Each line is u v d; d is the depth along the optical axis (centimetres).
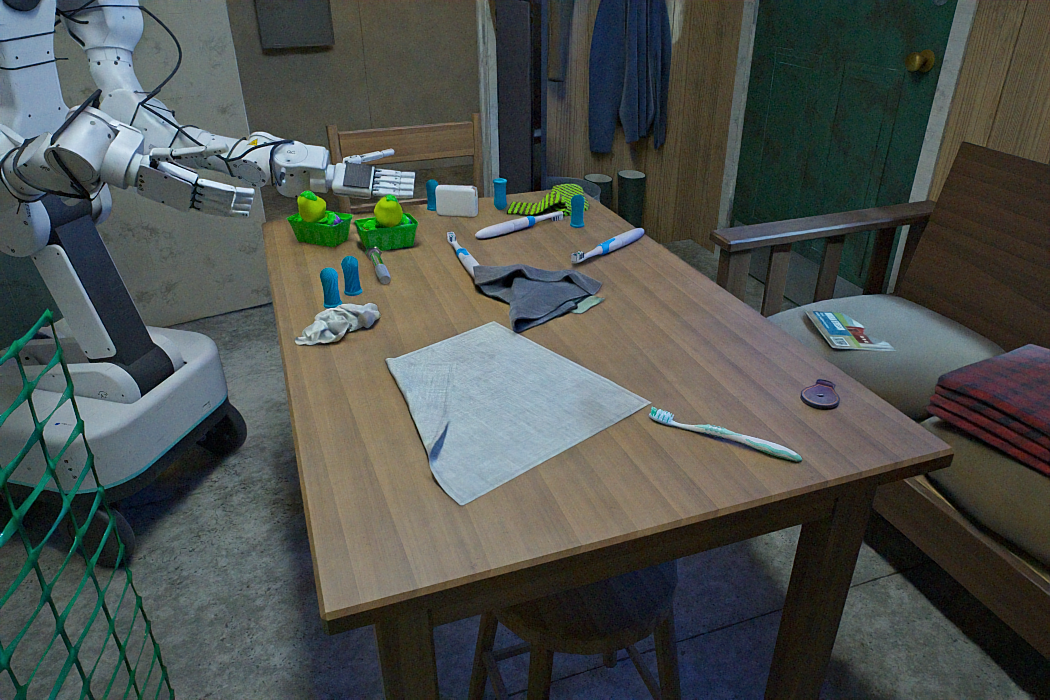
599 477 86.5
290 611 165.7
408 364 109.0
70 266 161.6
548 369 107.8
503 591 83.8
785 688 115.5
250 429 227.0
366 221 151.4
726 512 81.7
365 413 98.5
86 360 190.2
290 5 399.6
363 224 151.1
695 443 92.1
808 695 115.6
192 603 167.9
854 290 265.5
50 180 120.1
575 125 317.7
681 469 87.7
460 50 451.7
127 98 158.4
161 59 248.7
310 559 179.5
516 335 117.0
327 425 96.2
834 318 195.6
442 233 157.7
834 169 264.5
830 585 103.8
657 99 314.2
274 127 436.4
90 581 173.9
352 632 160.5
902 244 240.3
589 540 77.5
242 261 290.0
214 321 291.1
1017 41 195.1
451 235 149.9
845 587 105.3
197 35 251.3
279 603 167.7
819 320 193.8
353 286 130.2
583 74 308.8
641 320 121.5
